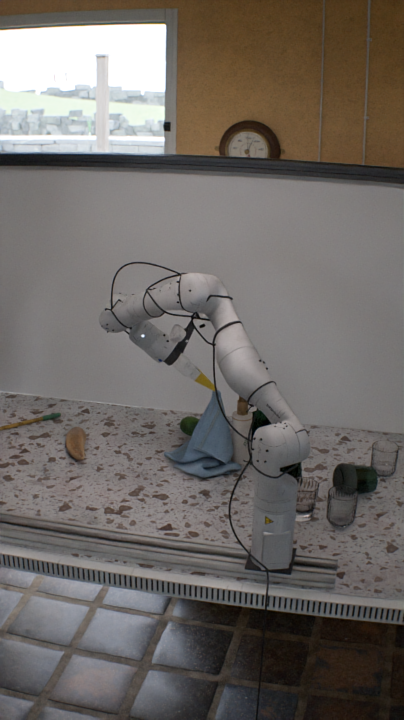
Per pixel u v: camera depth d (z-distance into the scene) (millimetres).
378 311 2366
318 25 2541
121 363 2608
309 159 2719
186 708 2361
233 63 2655
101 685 2447
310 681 2479
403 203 2235
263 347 2485
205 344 2523
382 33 2501
